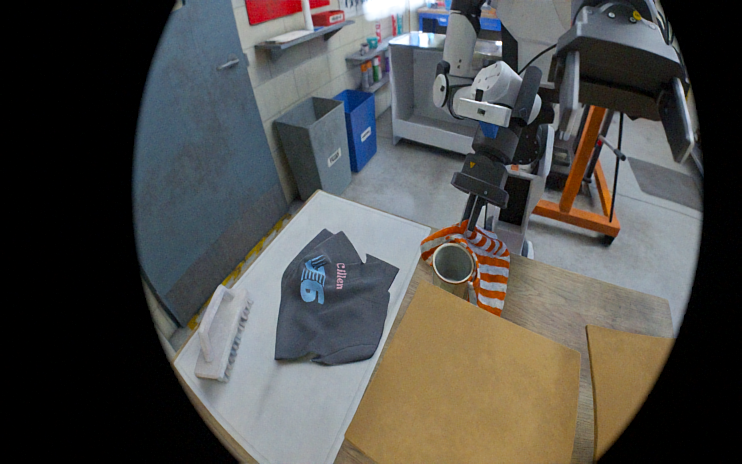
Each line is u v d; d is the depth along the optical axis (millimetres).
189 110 1127
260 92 1574
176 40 977
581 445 331
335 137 1878
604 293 521
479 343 326
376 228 666
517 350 318
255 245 1688
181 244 1190
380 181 2222
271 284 544
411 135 2506
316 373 421
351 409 384
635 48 174
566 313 495
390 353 318
